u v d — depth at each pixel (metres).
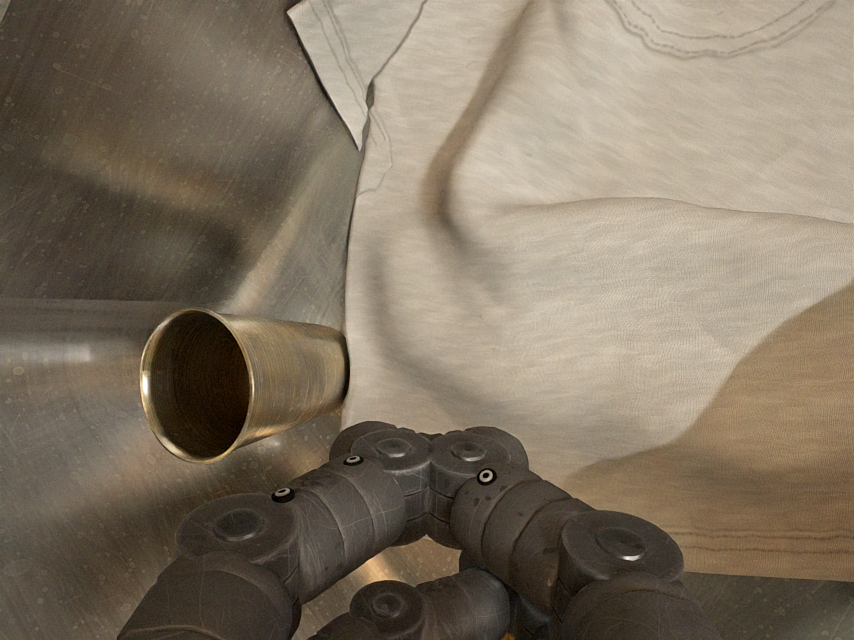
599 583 0.083
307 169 0.360
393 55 0.331
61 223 0.285
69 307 0.323
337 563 0.095
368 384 0.355
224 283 0.388
